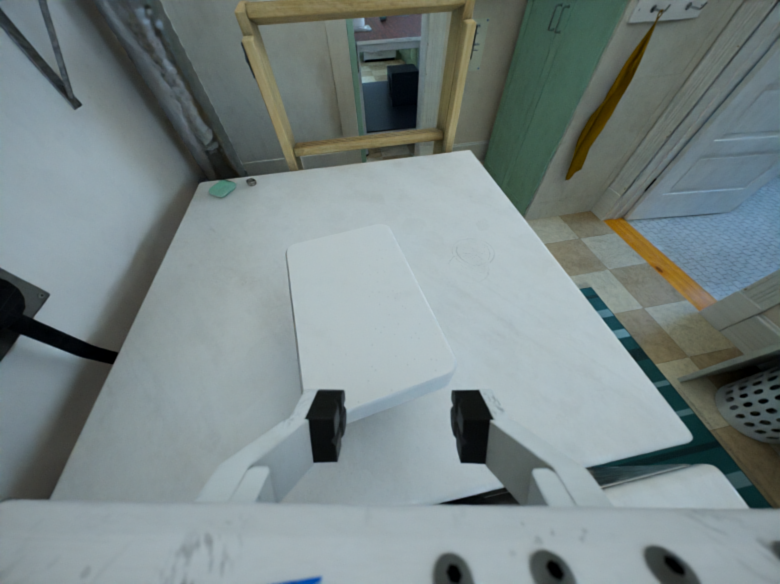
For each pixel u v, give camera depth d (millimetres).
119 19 464
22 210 345
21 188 348
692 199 1824
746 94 1300
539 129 1649
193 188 727
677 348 1341
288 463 76
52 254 371
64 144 410
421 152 2336
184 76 553
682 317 1448
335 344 232
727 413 1125
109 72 515
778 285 1167
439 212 529
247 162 896
